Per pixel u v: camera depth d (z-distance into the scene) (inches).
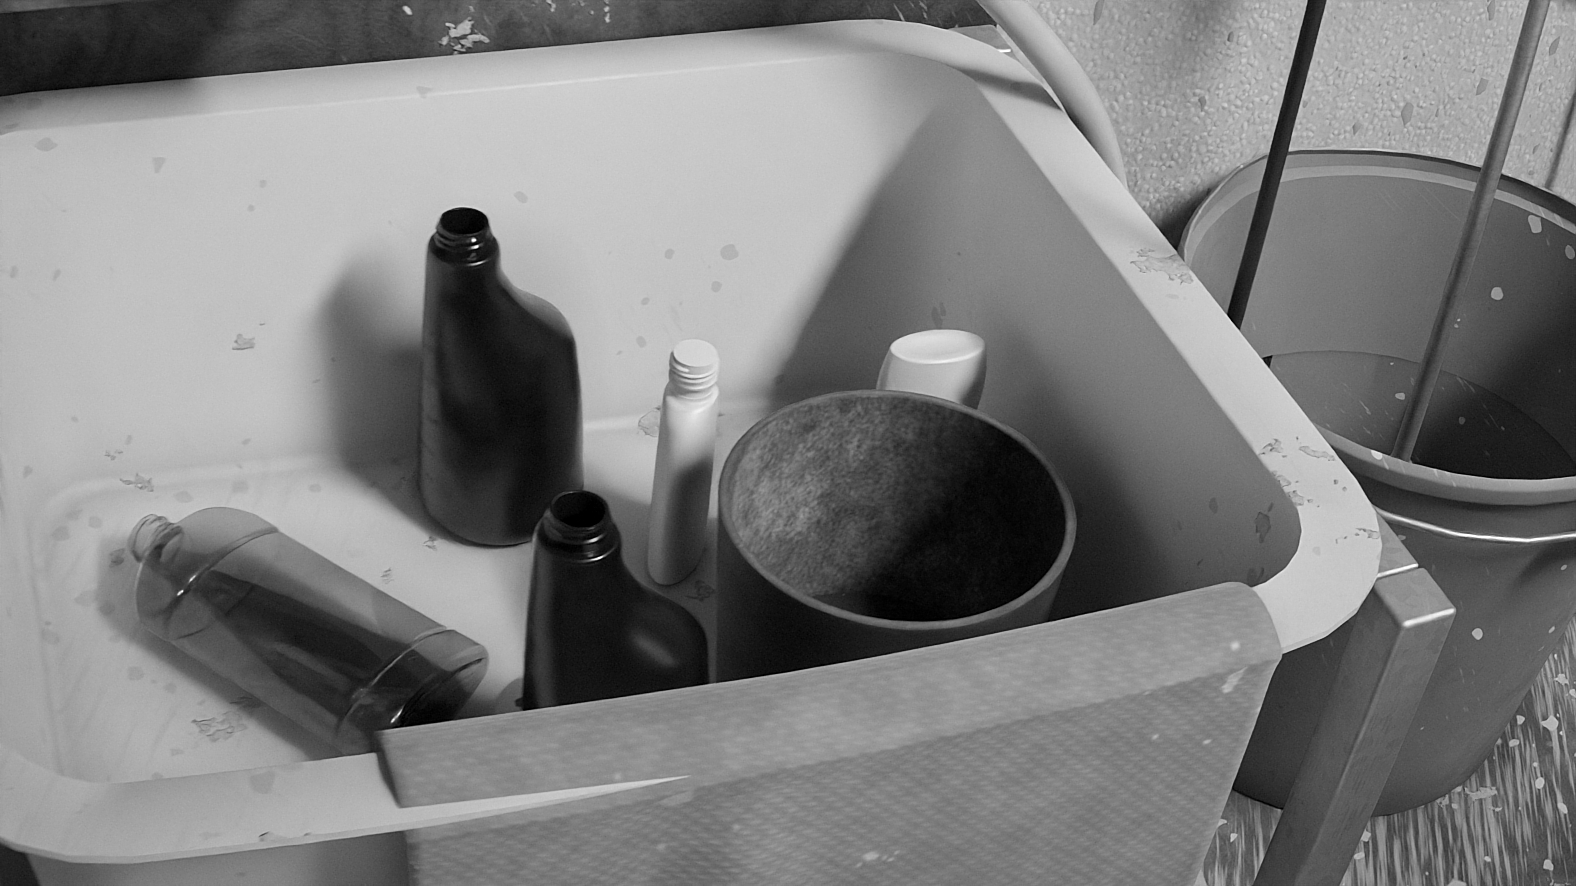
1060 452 42.80
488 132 44.88
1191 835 34.24
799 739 29.98
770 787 29.96
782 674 31.33
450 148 44.75
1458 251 48.21
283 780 28.53
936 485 43.00
